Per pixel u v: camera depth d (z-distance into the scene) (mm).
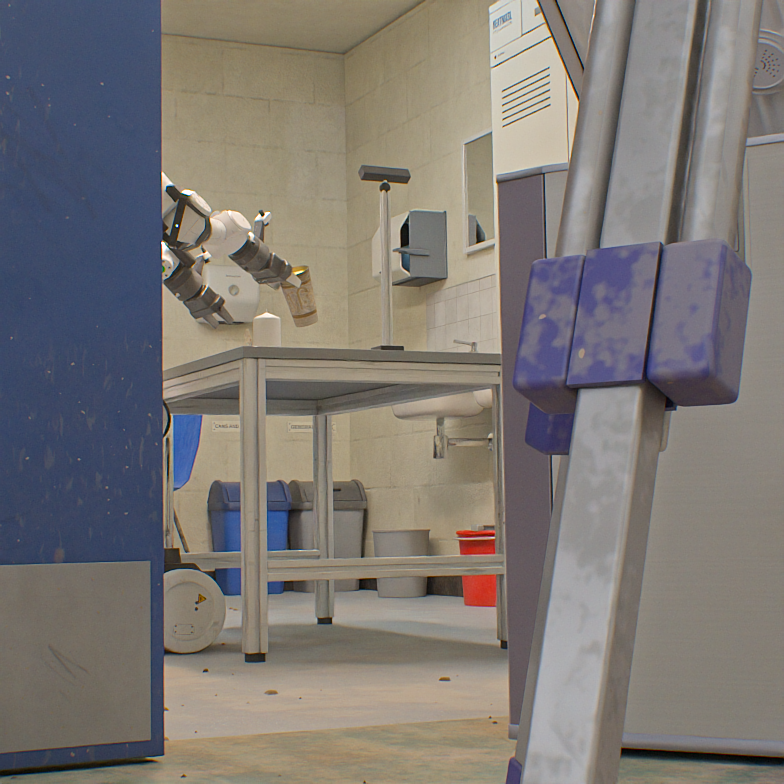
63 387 2118
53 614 2085
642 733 2113
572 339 666
